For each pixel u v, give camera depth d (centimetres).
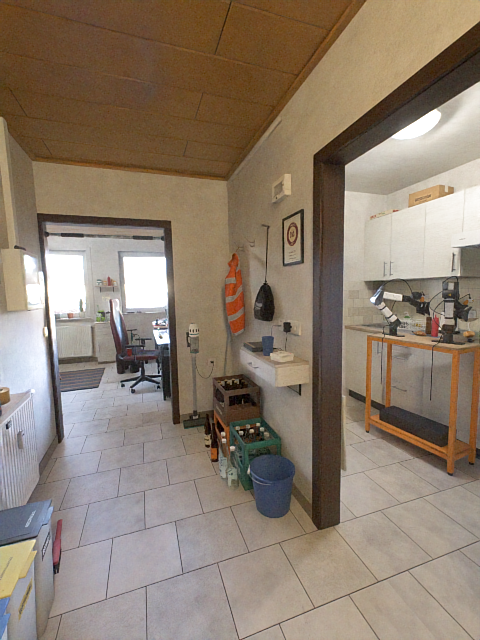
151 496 196.3
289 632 117.3
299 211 166.4
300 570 142.7
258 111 186.9
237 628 119.1
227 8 119.1
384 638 114.9
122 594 133.5
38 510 124.6
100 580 140.2
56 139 215.8
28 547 106.7
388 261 324.4
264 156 210.4
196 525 171.2
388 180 312.4
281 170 187.4
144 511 183.3
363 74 118.3
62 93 166.9
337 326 157.2
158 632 118.4
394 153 250.1
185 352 299.8
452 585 134.5
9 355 182.8
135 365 497.3
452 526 167.1
